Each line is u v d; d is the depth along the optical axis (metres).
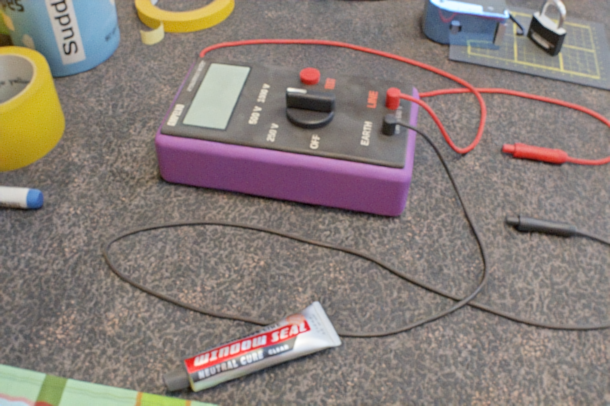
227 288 0.448
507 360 0.409
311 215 0.494
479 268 0.460
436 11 0.628
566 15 0.703
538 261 0.465
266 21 0.677
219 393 0.394
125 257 0.464
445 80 0.611
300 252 0.470
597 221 0.491
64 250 0.468
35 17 0.554
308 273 0.457
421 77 0.613
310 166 0.465
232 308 0.436
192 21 0.653
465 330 0.425
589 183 0.520
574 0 0.728
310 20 0.679
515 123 0.570
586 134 0.562
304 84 0.513
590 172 0.529
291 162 0.466
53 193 0.507
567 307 0.437
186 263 0.462
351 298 0.443
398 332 0.422
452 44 0.647
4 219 0.487
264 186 0.490
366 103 0.498
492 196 0.509
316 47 0.644
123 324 0.426
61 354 0.409
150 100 0.586
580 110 0.584
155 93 0.593
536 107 0.586
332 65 0.624
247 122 0.481
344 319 0.431
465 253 0.470
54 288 0.445
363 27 0.671
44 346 0.413
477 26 0.625
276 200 0.504
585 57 0.641
